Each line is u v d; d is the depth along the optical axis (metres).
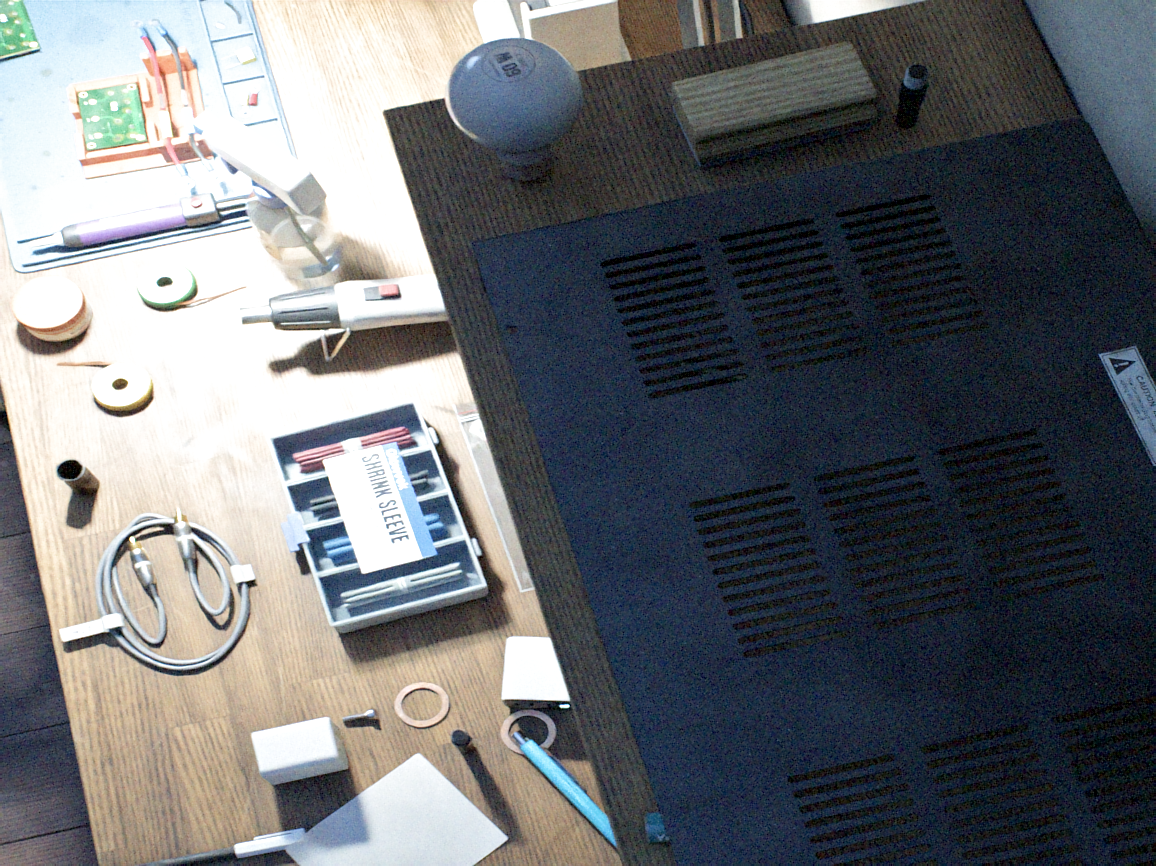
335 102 1.530
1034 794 0.766
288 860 1.278
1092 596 0.800
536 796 1.290
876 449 0.831
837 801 0.831
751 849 0.761
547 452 0.837
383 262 1.467
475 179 0.970
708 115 0.942
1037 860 0.755
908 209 0.881
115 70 1.547
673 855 0.824
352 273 1.464
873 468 0.895
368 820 1.286
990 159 0.890
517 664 1.293
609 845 1.274
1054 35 0.979
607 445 0.837
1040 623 0.796
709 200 0.887
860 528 0.883
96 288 1.467
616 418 0.842
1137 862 0.753
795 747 0.778
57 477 1.402
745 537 0.883
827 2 1.419
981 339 0.851
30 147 1.519
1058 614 0.797
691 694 0.789
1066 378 0.842
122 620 1.346
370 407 1.416
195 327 1.450
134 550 1.363
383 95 1.531
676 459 0.833
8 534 2.167
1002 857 0.756
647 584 0.810
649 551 0.816
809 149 0.969
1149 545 0.808
